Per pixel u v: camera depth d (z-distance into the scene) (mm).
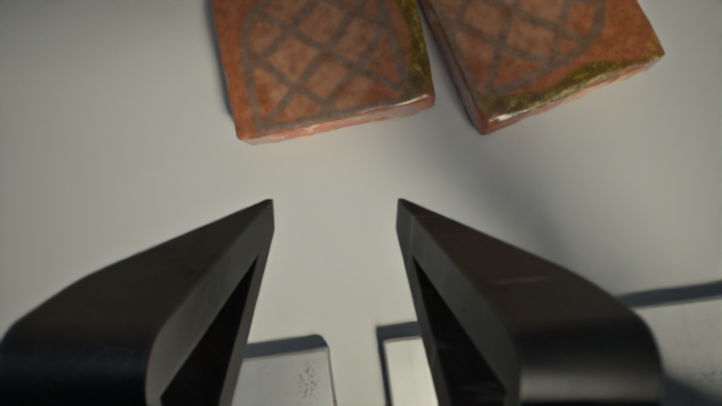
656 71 328
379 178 331
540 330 74
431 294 123
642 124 326
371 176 332
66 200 340
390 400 320
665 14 331
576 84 302
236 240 109
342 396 322
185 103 341
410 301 324
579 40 304
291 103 310
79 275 336
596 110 328
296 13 314
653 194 322
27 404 69
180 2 347
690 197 321
